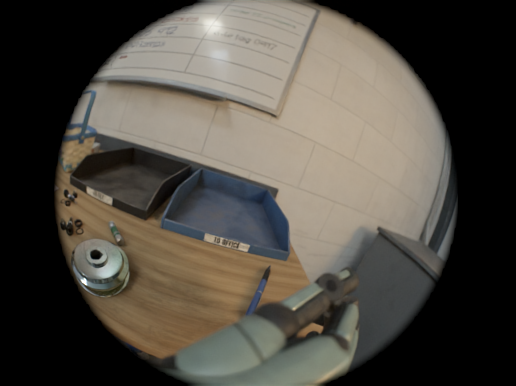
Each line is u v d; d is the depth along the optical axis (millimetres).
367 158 709
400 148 710
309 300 67
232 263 282
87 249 133
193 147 630
